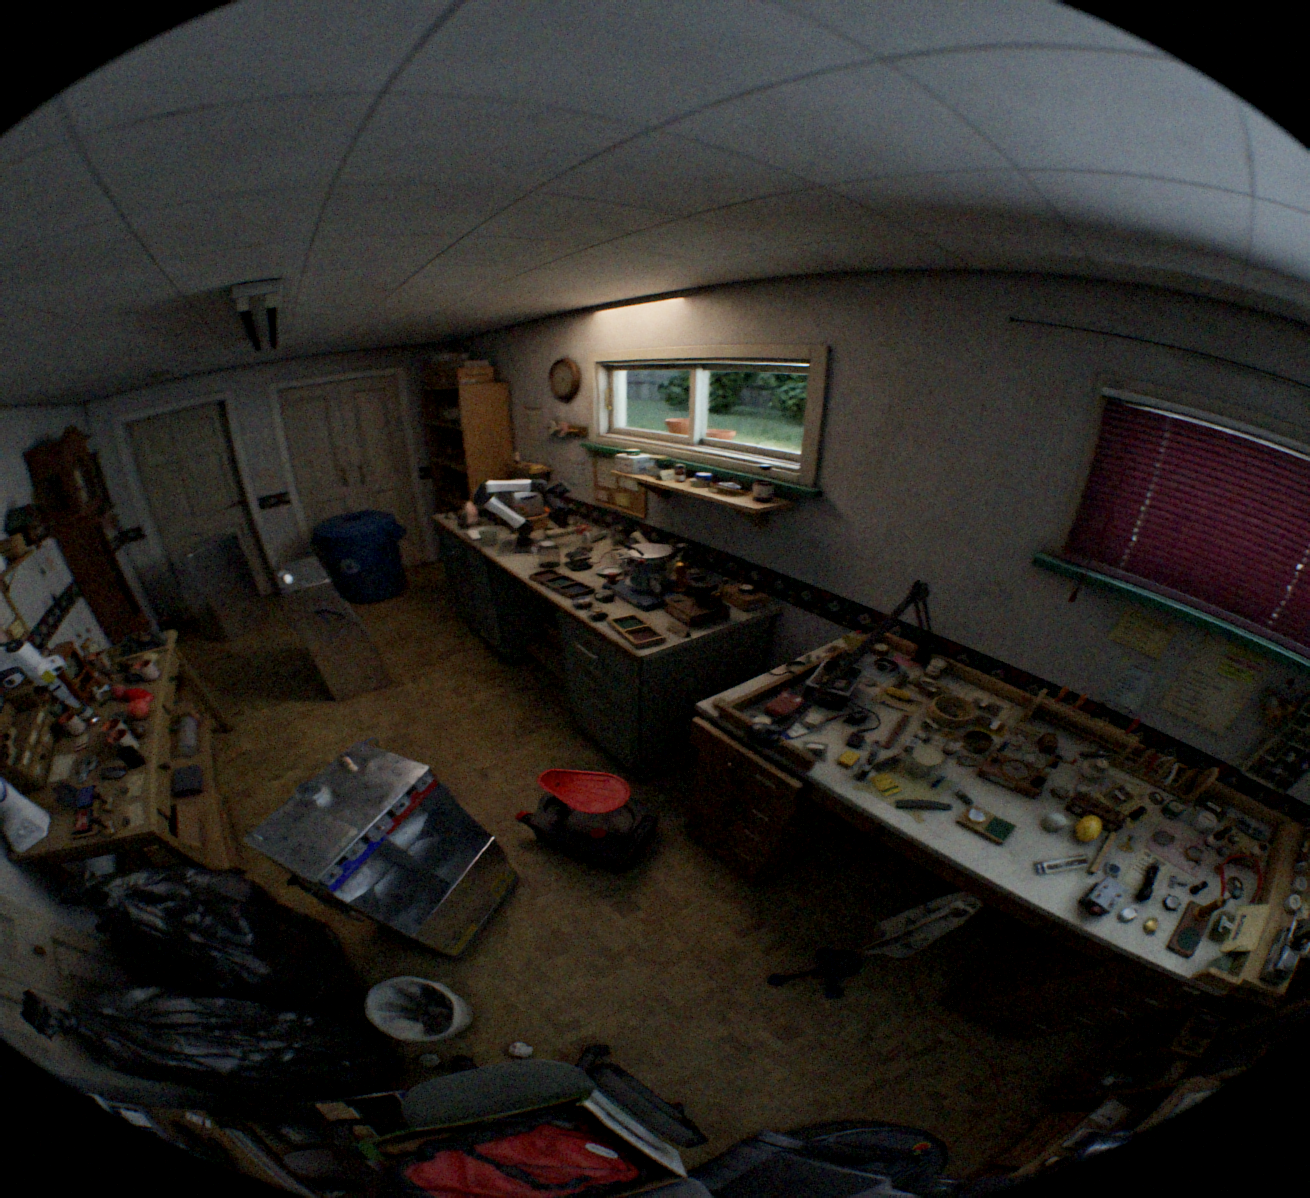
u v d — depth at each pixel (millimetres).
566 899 1386
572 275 1267
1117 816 700
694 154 414
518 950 1161
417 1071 609
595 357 2072
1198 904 406
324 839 830
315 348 2460
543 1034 835
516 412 2886
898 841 840
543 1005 951
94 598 1831
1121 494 788
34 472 1323
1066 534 950
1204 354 509
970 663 1280
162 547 2831
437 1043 743
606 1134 280
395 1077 546
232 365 2411
